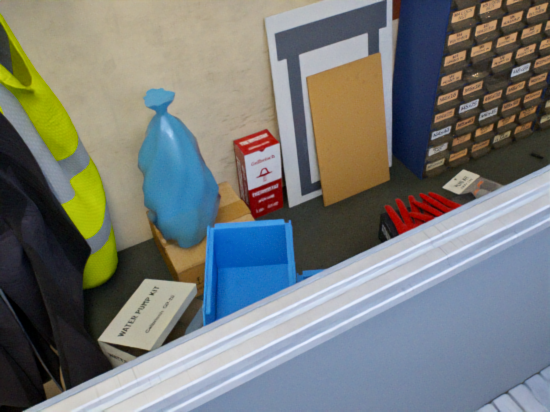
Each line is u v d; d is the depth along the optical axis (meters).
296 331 0.504
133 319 1.045
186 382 0.473
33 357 1.035
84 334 1.007
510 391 1.098
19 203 0.918
